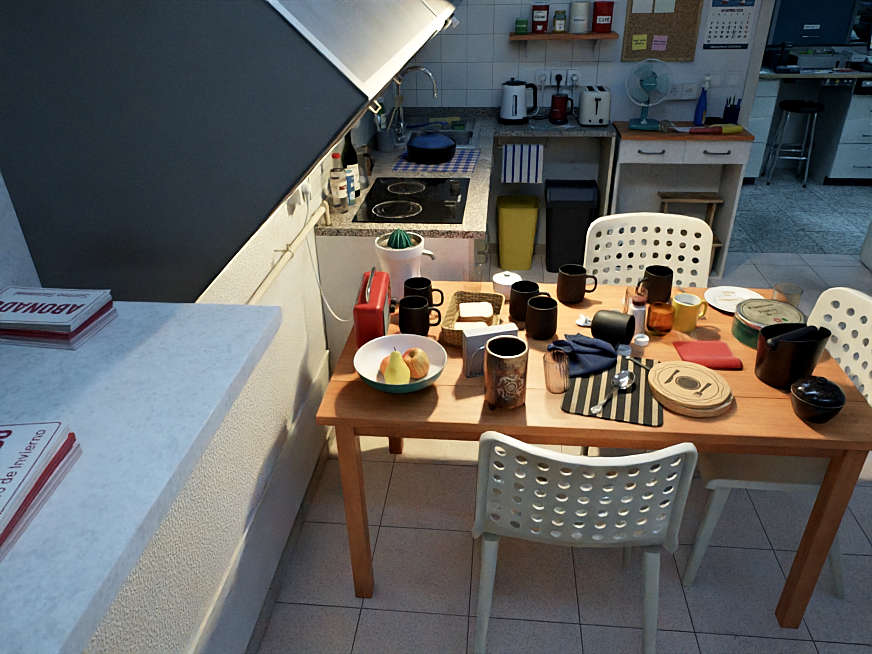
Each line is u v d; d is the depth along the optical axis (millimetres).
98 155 852
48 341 738
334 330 2565
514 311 2035
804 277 3955
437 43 3749
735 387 1726
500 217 3940
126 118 824
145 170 856
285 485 2129
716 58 3653
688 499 2383
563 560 2156
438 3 1823
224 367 700
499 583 2082
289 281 2105
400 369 1687
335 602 2033
